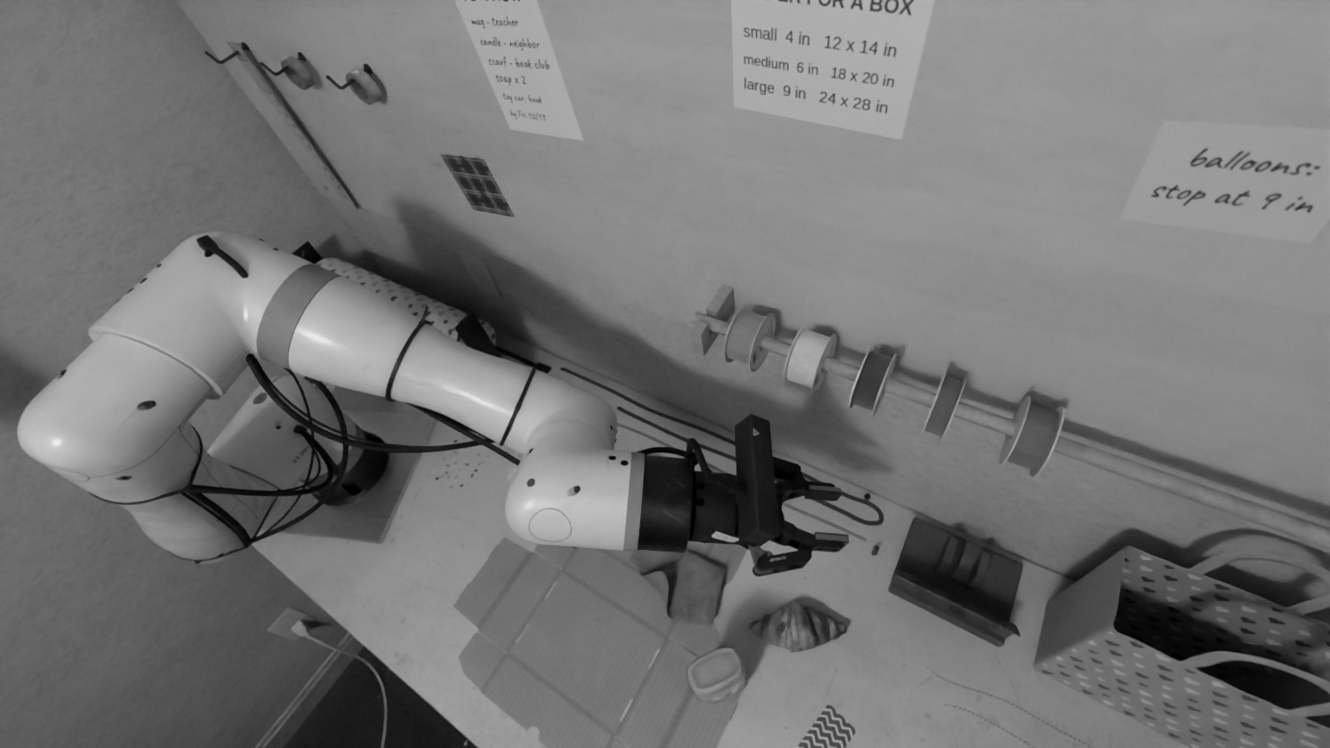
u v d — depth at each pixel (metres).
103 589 1.135
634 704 0.797
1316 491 0.482
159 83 0.956
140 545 1.166
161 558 1.209
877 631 0.807
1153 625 0.704
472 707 0.828
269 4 0.777
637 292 0.824
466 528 1.006
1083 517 0.699
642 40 0.505
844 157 0.485
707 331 0.670
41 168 0.872
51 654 1.096
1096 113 0.365
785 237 0.590
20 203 0.866
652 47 0.505
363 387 0.643
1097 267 0.439
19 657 1.054
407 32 0.667
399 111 0.803
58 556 1.054
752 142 0.523
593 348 1.101
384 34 0.693
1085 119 0.371
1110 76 0.347
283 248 1.212
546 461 0.576
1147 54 0.331
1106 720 0.707
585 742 0.778
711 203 0.610
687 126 0.550
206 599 1.324
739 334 0.636
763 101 0.485
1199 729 0.630
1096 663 0.644
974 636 0.784
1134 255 0.418
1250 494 0.520
